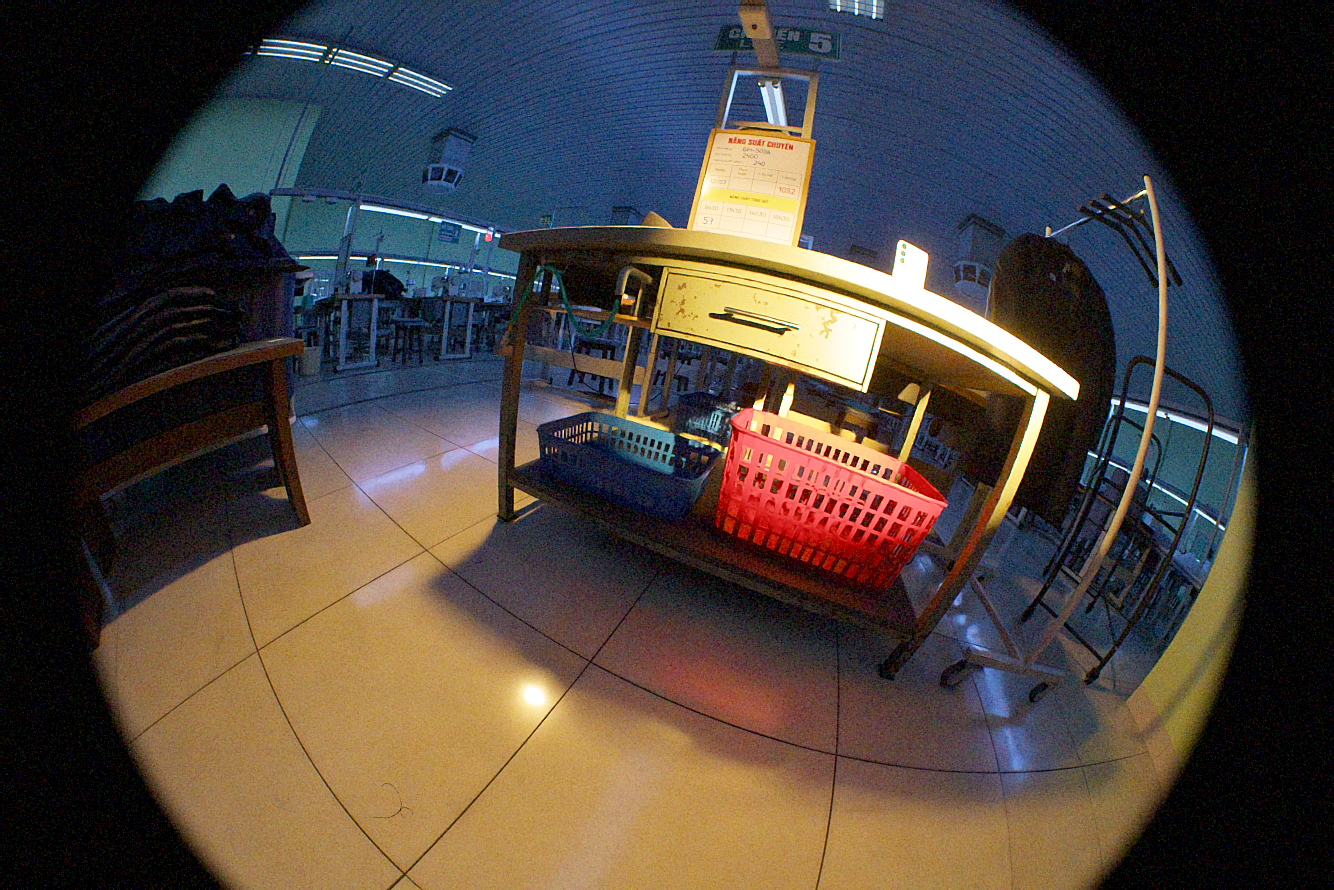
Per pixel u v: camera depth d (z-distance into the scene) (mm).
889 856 220
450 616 560
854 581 661
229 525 428
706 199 1093
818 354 492
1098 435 492
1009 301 563
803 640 706
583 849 256
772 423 940
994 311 613
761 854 267
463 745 347
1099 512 1085
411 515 799
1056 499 635
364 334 2423
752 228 1078
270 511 563
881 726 480
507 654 529
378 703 341
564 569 785
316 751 209
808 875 223
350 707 307
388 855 141
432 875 148
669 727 470
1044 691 412
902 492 554
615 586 773
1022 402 654
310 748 205
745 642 681
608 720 462
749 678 590
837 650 686
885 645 707
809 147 843
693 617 729
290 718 220
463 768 314
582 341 2748
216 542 358
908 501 554
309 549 537
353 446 1049
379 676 383
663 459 1155
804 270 420
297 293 881
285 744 179
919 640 550
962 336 371
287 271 476
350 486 816
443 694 411
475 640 532
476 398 1995
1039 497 689
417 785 258
